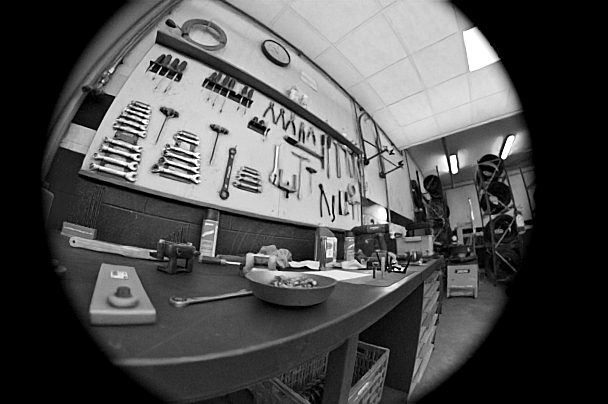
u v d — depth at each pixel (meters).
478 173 2.928
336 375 0.225
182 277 0.313
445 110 1.929
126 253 0.350
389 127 2.568
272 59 1.243
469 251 2.140
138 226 0.569
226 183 0.829
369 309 0.241
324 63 1.681
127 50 0.545
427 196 5.090
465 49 1.059
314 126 1.394
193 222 0.724
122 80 0.570
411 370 0.527
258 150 0.999
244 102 0.992
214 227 0.687
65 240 0.275
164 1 0.677
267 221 0.974
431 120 2.197
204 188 0.765
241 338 0.131
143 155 0.607
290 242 1.046
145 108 0.623
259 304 0.236
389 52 1.396
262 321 0.177
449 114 1.973
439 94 1.712
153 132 0.645
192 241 0.703
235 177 0.877
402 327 0.657
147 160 0.616
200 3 0.900
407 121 2.349
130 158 0.565
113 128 0.528
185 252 0.362
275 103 1.162
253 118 0.991
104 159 0.488
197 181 0.736
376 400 0.458
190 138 0.753
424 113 2.102
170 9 0.700
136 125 0.587
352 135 1.870
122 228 0.525
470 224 2.536
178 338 0.107
